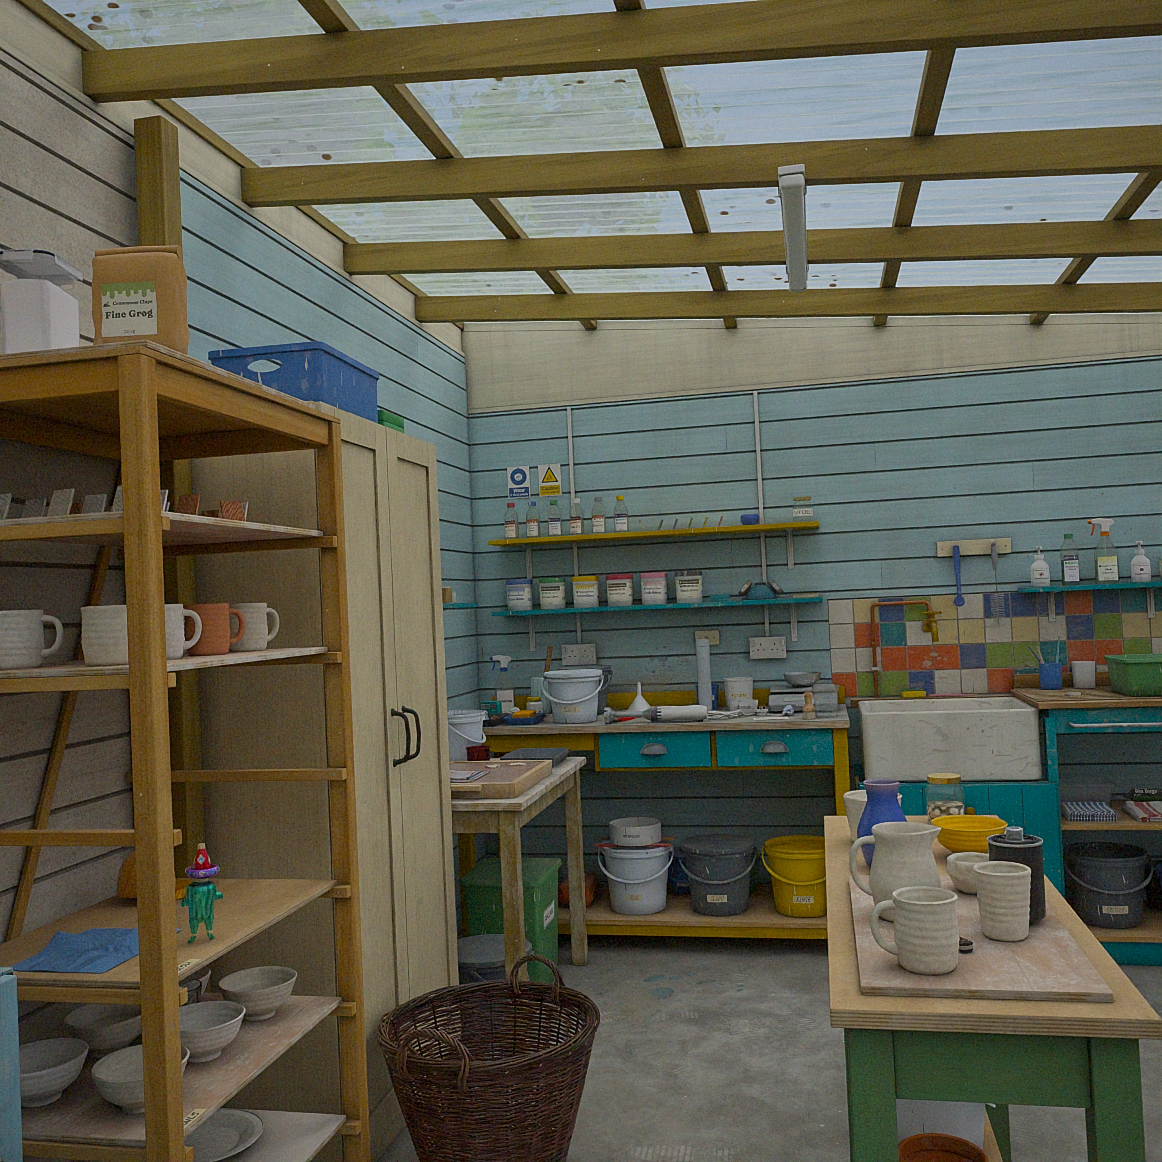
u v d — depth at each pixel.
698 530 4.397
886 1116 1.362
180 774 2.308
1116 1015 1.292
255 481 2.471
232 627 2.160
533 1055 2.316
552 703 4.213
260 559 2.466
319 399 2.599
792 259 3.118
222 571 2.486
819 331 4.513
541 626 4.737
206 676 2.491
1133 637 4.235
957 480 4.380
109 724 2.297
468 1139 2.336
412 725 2.911
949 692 4.376
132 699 1.619
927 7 1.969
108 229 2.377
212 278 2.787
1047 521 4.309
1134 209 3.049
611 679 4.668
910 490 4.418
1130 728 3.713
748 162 2.690
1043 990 1.350
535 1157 2.380
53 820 2.116
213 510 2.255
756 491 4.549
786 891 4.011
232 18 7.004
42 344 1.858
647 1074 3.032
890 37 1.982
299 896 2.124
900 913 1.440
